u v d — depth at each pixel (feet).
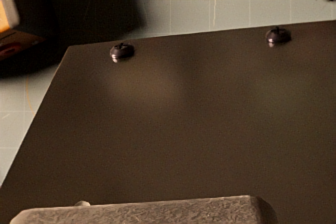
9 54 1.319
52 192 0.453
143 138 0.484
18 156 0.493
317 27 0.568
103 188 0.447
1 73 1.346
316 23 0.574
